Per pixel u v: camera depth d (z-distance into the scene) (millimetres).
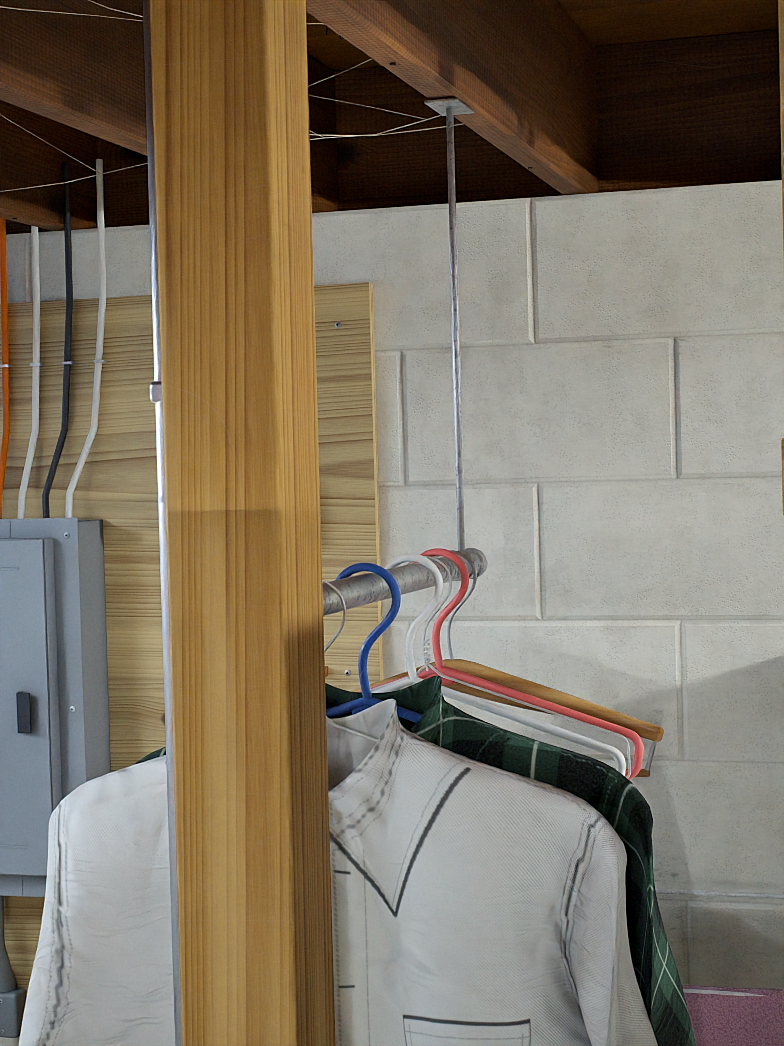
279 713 1273
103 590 2787
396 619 2685
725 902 2563
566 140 2452
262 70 1260
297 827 1288
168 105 1281
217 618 1284
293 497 1293
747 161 2631
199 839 1294
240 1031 1290
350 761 1483
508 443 2624
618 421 2578
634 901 1537
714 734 2555
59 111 1916
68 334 2784
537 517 2619
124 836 1495
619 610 2587
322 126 2738
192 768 1293
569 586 2607
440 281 2645
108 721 2796
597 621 2600
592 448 2590
